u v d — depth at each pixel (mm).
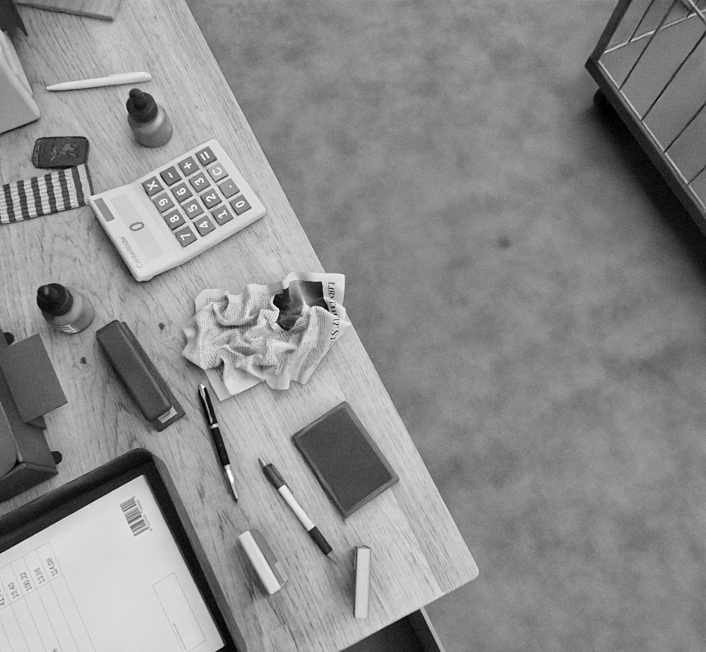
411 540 723
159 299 804
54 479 738
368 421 762
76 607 685
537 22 1854
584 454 1495
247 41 1823
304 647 690
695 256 1644
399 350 1563
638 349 1571
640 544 1438
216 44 1819
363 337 1572
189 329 773
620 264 1636
